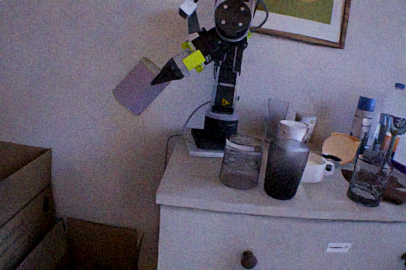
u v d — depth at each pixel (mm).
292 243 506
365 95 897
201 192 491
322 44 841
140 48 869
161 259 522
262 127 938
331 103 909
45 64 885
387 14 812
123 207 1040
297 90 899
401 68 864
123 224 1064
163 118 935
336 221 491
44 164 900
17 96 919
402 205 509
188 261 521
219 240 505
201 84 900
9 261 718
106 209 1045
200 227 496
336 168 659
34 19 838
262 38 854
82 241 1056
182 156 654
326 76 883
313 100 908
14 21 839
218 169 605
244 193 507
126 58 879
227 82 693
